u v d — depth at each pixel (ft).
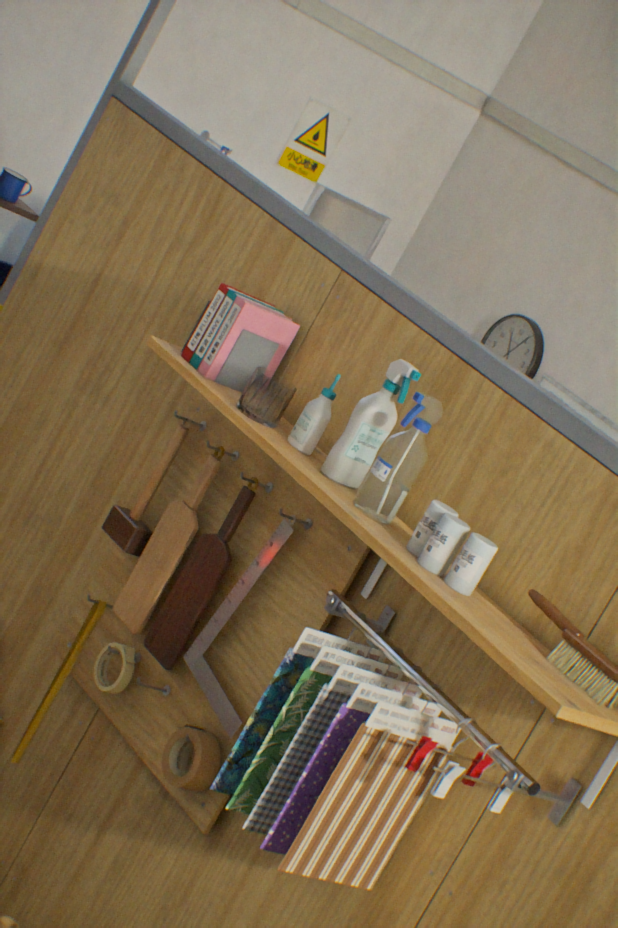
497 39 26.842
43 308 17.694
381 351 14.738
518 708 13.097
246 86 25.370
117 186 17.393
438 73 26.515
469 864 13.063
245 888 14.357
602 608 12.837
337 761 13.177
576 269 25.399
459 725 12.717
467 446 13.945
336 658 13.377
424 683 13.042
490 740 12.591
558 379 25.160
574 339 25.143
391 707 12.899
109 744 15.714
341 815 13.098
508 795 12.763
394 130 26.677
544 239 25.883
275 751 13.474
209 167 16.603
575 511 13.171
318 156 26.283
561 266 25.578
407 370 14.005
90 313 17.220
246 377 15.219
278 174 26.123
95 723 15.887
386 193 27.036
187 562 15.171
